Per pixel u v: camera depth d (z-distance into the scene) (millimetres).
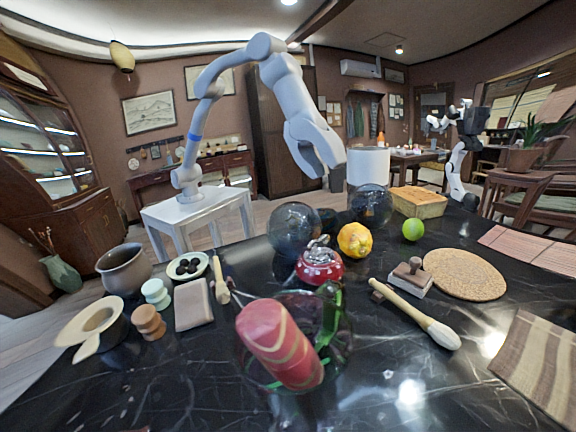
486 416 143
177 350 230
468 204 1930
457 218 491
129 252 364
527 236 365
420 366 184
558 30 2384
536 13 2476
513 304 229
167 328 265
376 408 155
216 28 2131
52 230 1344
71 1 1600
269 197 3261
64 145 1760
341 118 3909
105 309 247
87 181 1979
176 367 207
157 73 2357
